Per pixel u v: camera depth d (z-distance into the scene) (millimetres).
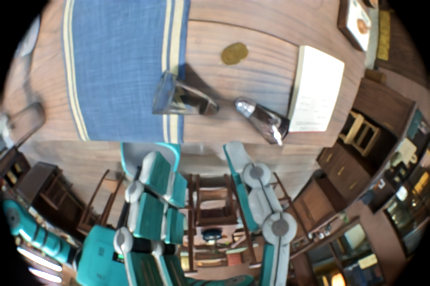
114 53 107
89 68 106
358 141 1010
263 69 152
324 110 184
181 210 971
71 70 93
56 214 859
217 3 93
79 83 112
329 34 109
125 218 524
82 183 1255
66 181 1199
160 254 57
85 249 210
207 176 1365
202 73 150
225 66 147
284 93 176
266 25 113
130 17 83
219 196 1245
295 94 171
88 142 909
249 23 112
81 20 53
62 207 1059
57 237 133
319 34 113
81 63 96
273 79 162
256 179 62
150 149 766
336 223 1291
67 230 991
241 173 69
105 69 116
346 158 966
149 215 56
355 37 84
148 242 52
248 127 207
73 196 1412
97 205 1645
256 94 174
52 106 109
